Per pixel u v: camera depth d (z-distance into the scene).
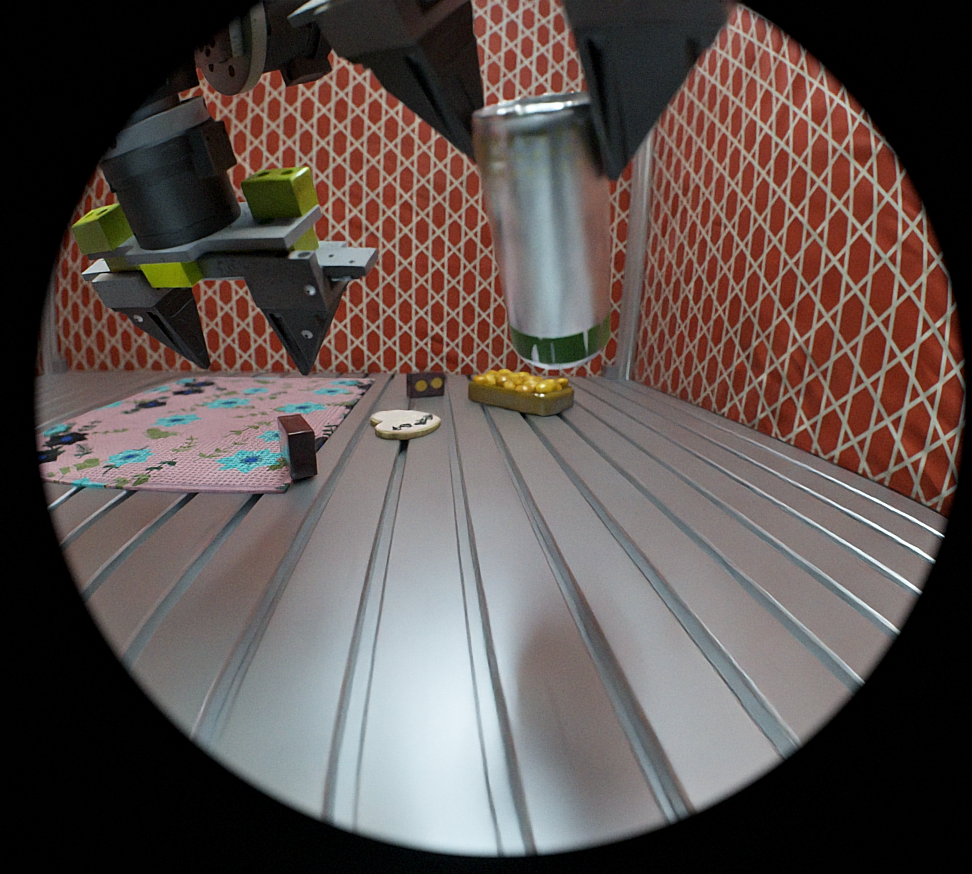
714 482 0.341
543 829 0.093
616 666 0.157
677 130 0.665
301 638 0.160
